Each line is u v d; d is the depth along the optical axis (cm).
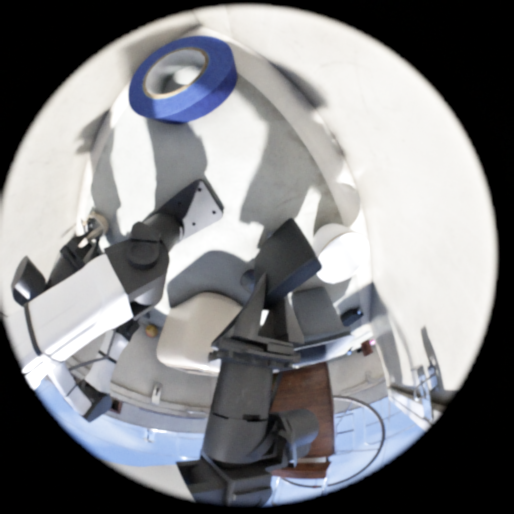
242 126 13.5
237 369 10.2
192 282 31.1
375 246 20.6
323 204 19.3
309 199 19.1
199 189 18.7
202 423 62.0
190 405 42.3
